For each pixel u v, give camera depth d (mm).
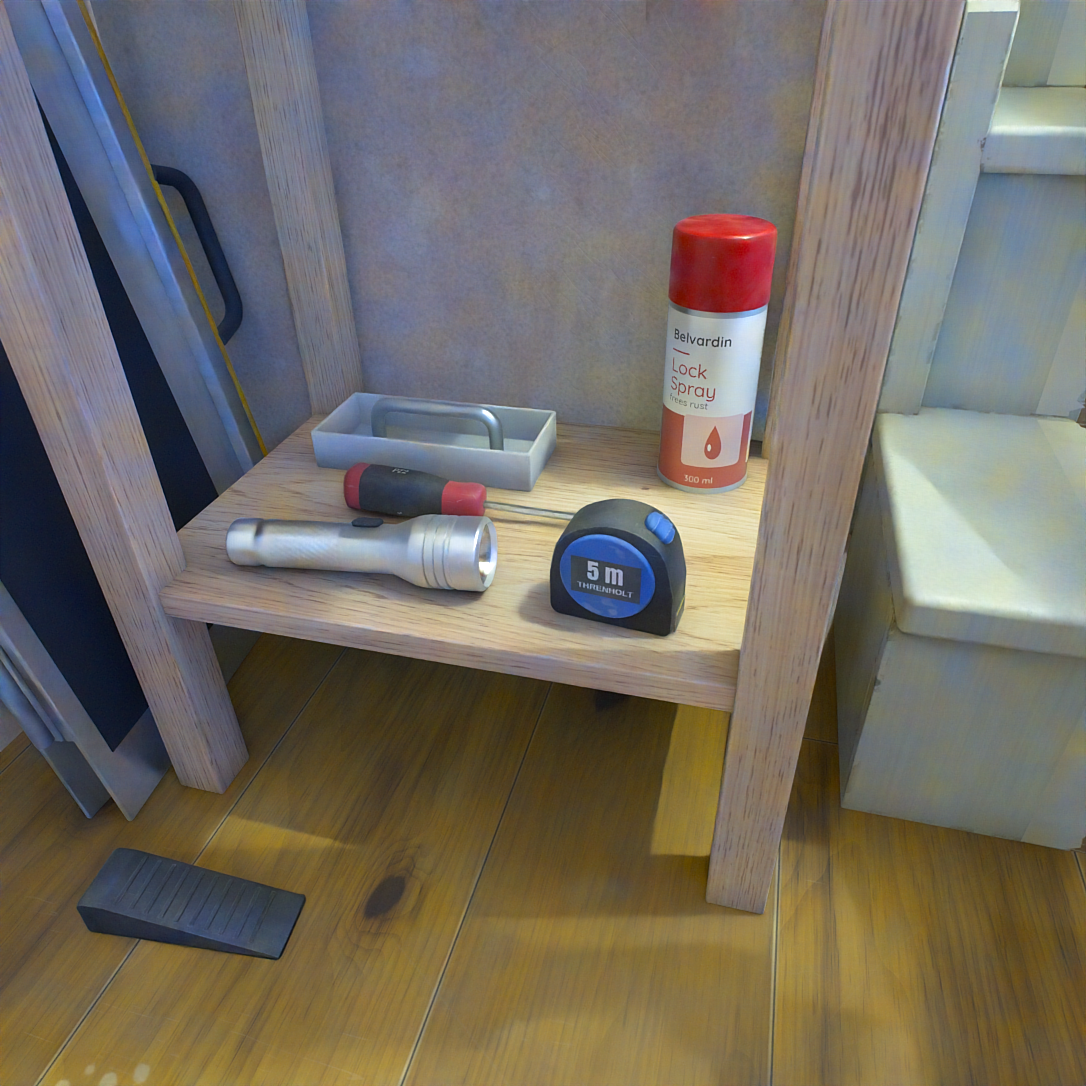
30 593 496
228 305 693
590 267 630
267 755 618
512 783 592
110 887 494
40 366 411
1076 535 488
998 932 492
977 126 519
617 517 430
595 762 607
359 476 548
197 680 541
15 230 372
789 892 516
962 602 438
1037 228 557
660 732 630
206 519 563
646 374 665
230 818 571
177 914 490
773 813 452
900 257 284
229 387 680
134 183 591
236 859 543
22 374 417
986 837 547
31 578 498
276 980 476
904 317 592
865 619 569
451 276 662
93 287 417
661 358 655
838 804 572
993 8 487
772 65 528
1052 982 467
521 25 553
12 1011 464
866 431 321
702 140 562
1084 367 597
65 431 431
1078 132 508
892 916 502
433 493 542
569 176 597
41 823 570
